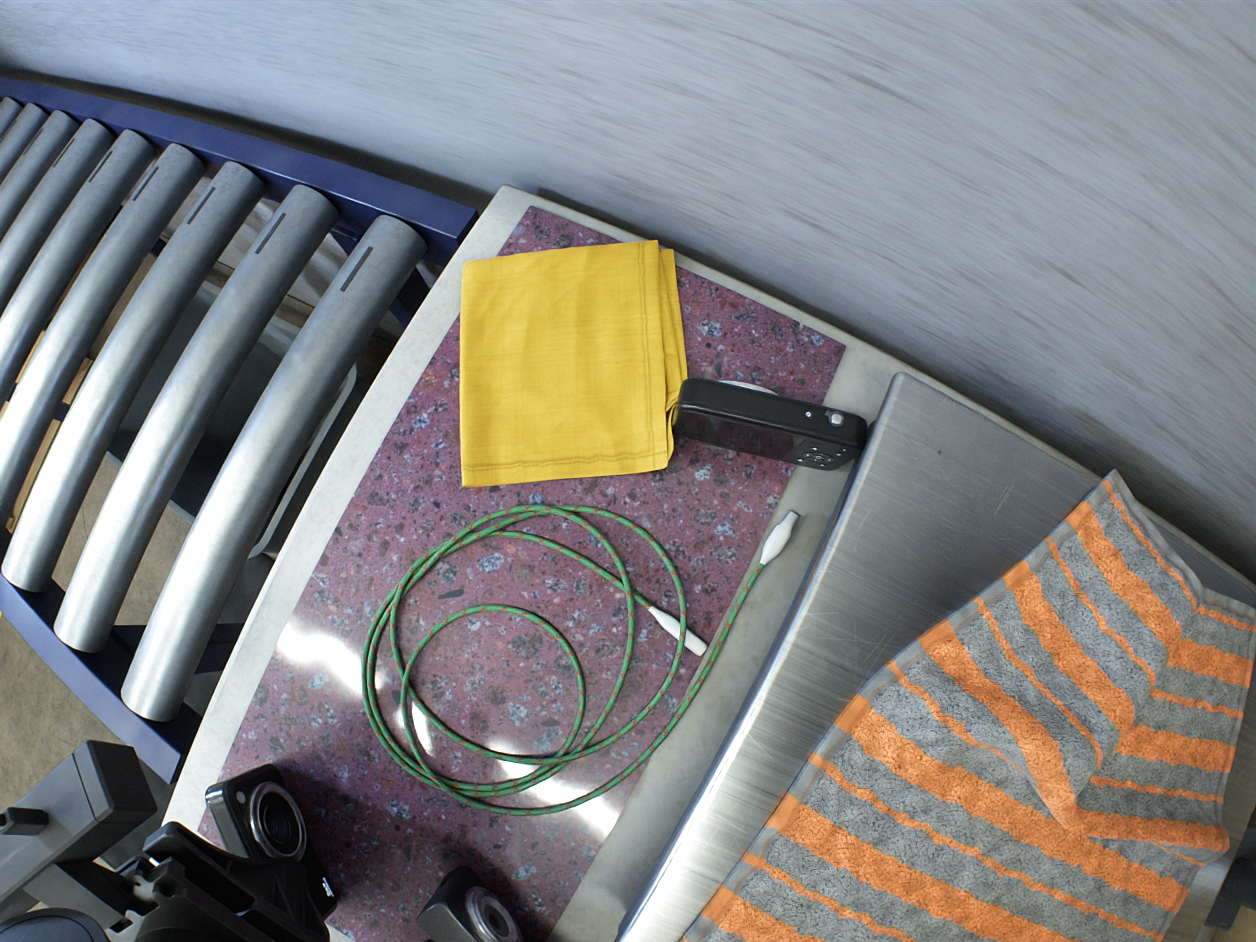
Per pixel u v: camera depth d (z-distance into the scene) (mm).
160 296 441
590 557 372
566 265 400
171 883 187
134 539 409
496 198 422
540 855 337
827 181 298
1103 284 251
